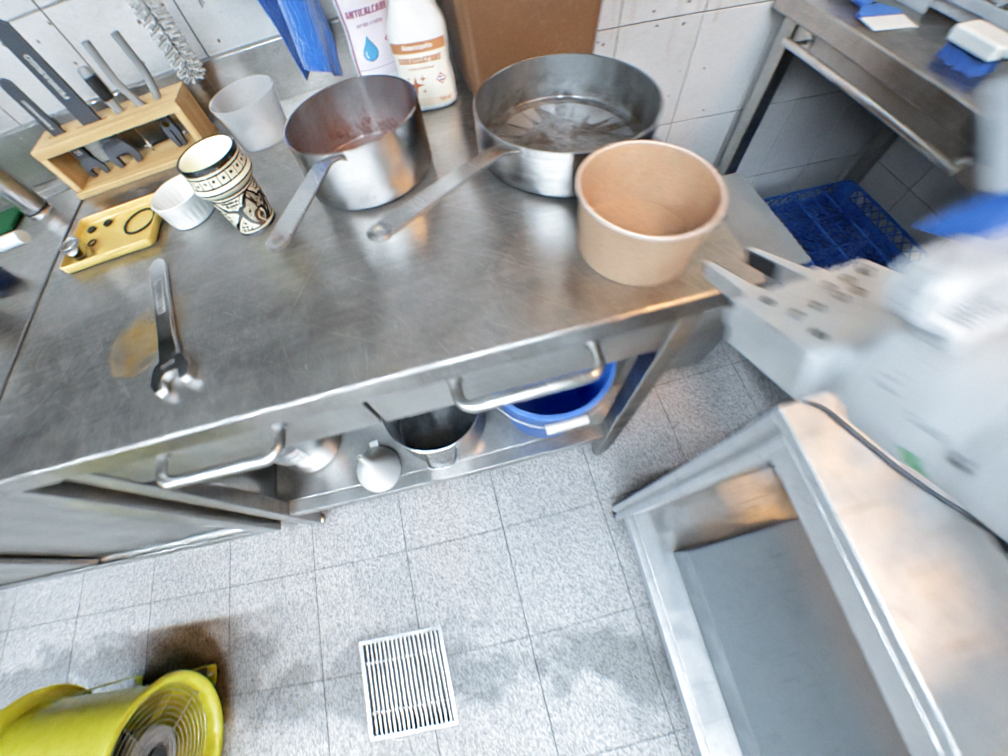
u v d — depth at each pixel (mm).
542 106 569
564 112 556
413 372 400
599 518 1108
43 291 551
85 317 504
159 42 541
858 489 309
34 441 421
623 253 372
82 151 611
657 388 1257
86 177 652
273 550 1173
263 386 413
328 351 422
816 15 654
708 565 805
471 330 411
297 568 1142
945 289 118
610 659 948
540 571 1066
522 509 1147
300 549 1166
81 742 685
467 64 563
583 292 416
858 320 184
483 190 505
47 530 720
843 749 631
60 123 626
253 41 624
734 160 1026
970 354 132
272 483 1074
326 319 442
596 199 450
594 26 540
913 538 287
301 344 431
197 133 615
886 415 156
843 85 637
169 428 405
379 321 431
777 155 1121
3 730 734
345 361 414
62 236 605
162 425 408
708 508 945
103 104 622
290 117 485
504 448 1012
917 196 1072
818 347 178
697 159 377
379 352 413
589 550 1073
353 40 582
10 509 580
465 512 1163
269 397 406
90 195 644
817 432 335
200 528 968
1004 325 133
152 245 553
